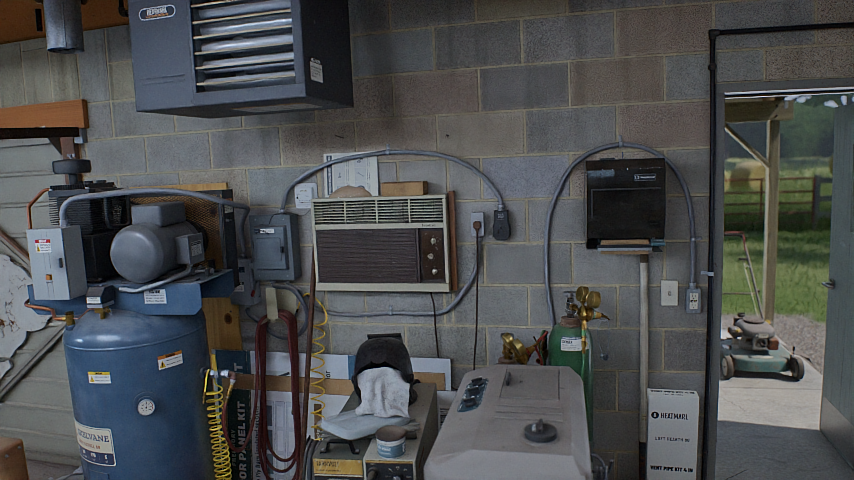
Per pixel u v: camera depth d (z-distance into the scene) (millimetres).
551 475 1454
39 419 3586
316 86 1965
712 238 2457
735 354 4543
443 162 2716
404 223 2697
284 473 2996
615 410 2687
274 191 2934
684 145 2464
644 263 2529
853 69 2272
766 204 5398
